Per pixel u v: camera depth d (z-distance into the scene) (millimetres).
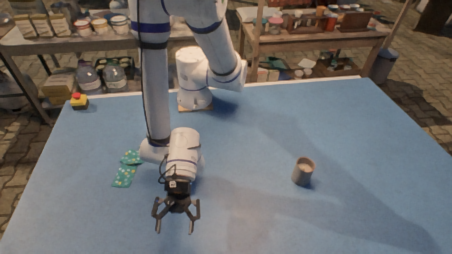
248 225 920
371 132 1293
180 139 820
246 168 1106
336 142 1235
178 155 794
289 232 905
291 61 2863
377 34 2183
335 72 2457
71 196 987
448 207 995
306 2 1973
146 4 652
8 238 866
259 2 1798
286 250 860
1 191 1805
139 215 937
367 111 1416
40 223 906
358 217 954
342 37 2144
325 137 1258
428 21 3944
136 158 1122
